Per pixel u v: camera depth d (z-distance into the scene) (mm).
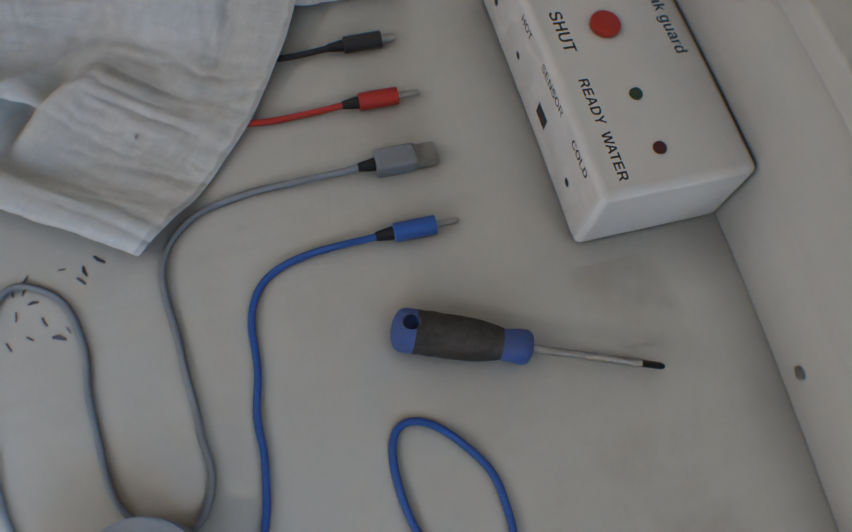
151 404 365
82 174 407
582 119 372
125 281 389
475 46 460
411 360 381
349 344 383
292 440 363
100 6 438
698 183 366
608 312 397
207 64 442
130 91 420
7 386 363
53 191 385
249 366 375
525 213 417
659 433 373
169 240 395
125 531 316
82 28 441
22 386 364
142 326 380
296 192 414
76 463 351
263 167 419
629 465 366
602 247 412
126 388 367
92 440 356
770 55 341
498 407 374
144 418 362
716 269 411
